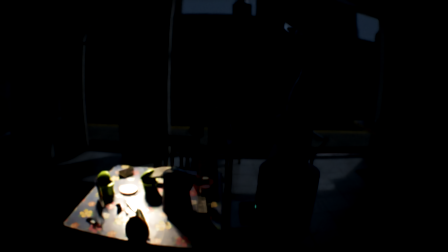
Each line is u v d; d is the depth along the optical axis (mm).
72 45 2914
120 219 882
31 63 2168
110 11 3085
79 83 3263
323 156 3876
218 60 922
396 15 2926
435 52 2592
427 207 2009
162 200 992
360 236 1783
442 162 1424
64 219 1732
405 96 3560
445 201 945
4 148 1710
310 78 756
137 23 3136
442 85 2520
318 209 2308
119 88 2888
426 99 2955
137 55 3246
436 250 1275
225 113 3478
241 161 3597
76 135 3295
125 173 1270
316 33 720
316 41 726
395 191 1739
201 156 1325
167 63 3301
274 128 1022
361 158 3767
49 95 2704
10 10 1469
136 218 773
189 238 828
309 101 774
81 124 3416
